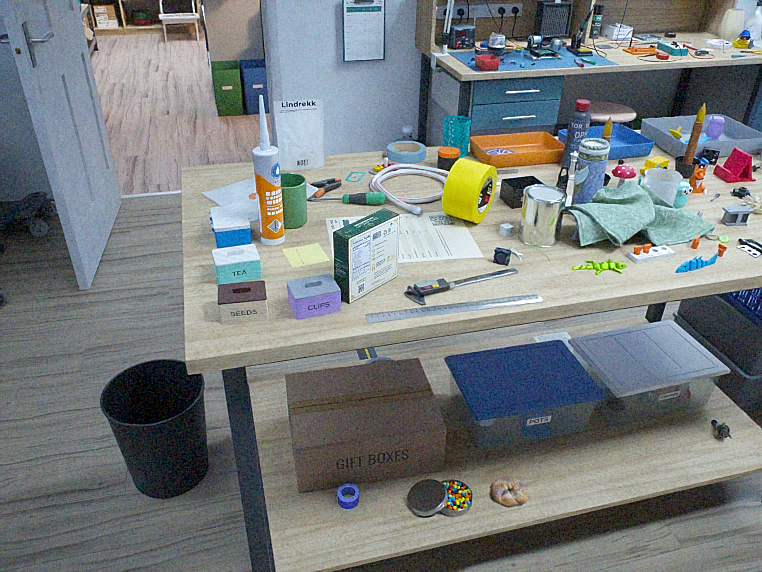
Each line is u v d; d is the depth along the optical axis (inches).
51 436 81.45
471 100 119.56
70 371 92.03
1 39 89.19
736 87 144.92
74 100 109.90
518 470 66.84
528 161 66.05
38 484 75.08
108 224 125.69
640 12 146.28
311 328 42.13
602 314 106.21
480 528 60.83
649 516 72.68
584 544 69.49
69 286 110.74
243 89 190.85
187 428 69.44
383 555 58.32
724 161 68.37
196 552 67.92
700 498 74.91
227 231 50.38
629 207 52.33
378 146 147.69
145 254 120.36
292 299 42.91
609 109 132.71
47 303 106.31
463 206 53.04
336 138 144.04
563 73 119.81
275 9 126.21
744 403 85.55
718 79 149.67
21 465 77.43
